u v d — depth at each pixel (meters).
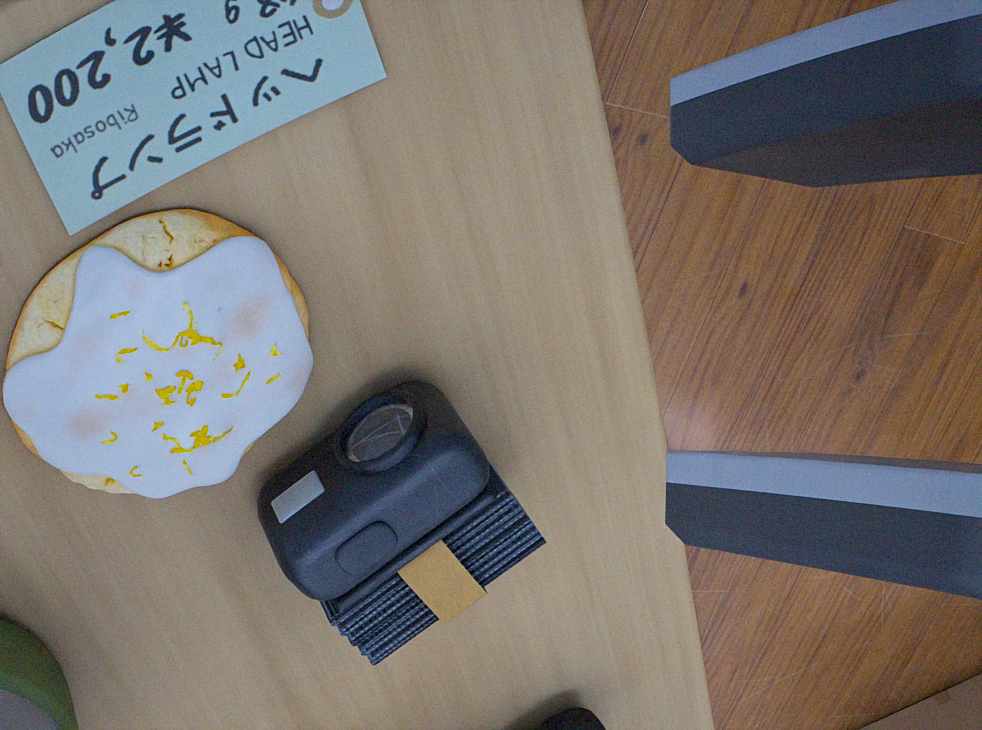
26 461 0.303
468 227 0.317
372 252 0.310
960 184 1.333
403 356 0.335
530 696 0.446
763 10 1.088
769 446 1.484
